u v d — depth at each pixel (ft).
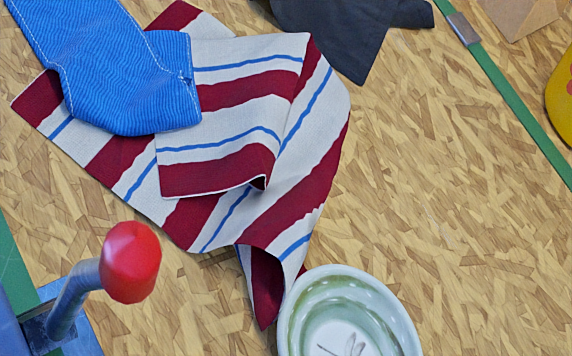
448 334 1.798
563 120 2.241
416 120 2.118
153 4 2.016
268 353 1.625
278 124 1.829
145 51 1.866
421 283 1.846
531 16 2.433
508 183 2.112
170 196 1.696
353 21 2.196
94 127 1.761
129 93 1.798
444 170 2.058
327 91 1.986
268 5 2.156
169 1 2.040
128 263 1.007
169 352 1.556
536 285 1.961
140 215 1.691
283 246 1.592
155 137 1.786
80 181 1.685
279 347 1.548
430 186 2.013
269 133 1.788
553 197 2.142
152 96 1.752
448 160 2.081
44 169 1.671
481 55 2.340
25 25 1.830
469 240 1.963
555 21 2.566
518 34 2.427
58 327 1.309
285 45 1.954
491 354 1.809
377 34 2.202
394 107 2.116
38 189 1.642
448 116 2.168
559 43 2.512
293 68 1.921
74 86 1.720
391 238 1.885
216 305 1.642
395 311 1.691
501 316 1.875
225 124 1.818
